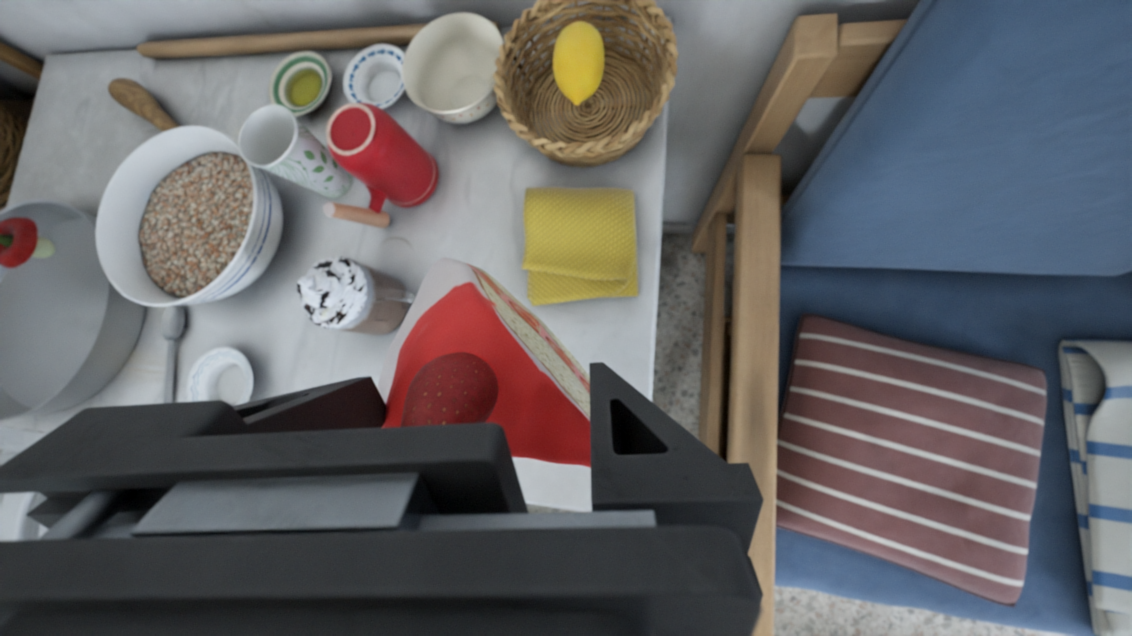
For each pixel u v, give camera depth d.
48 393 0.591
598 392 0.101
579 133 0.507
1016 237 0.610
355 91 0.554
